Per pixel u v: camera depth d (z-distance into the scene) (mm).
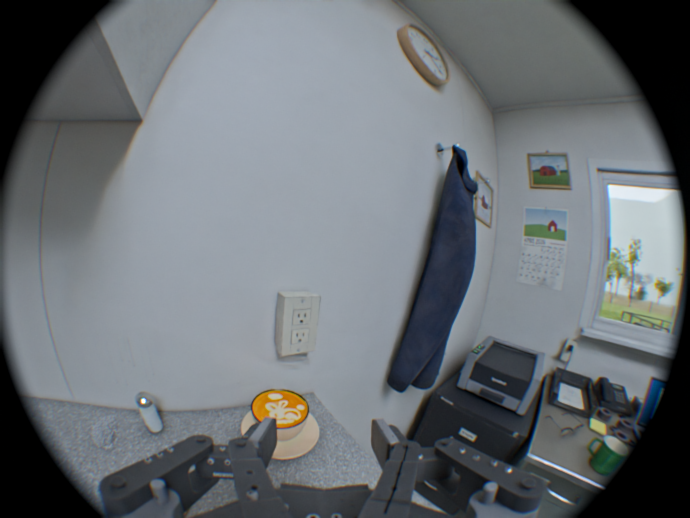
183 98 226
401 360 562
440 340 496
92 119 128
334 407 525
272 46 281
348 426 579
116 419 172
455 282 471
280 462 246
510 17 286
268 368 397
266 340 388
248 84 284
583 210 617
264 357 390
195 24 167
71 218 147
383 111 471
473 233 452
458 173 506
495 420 522
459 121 719
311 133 376
